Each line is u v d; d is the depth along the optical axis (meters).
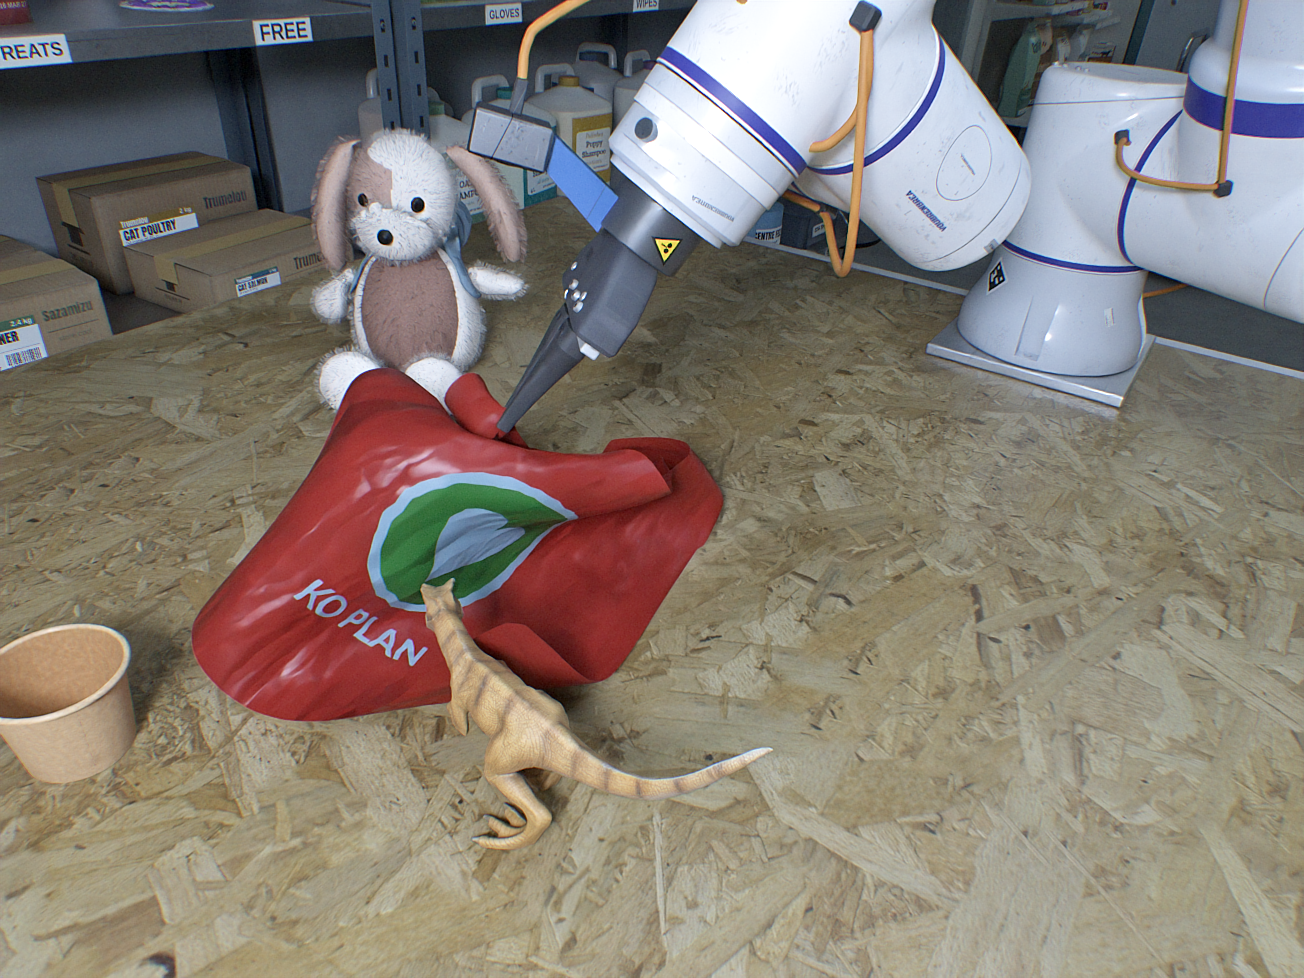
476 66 2.216
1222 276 0.802
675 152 0.464
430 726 0.531
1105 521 0.753
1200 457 0.855
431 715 0.538
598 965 0.417
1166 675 0.600
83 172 1.499
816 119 0.468
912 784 0.514
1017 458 0.835
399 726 0.530
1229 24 0.711
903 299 1.170
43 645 0.502
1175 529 0.749
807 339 1.044
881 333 1.070
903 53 0.470
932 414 0.901
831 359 1.000
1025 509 0.763
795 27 0.441
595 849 0.468
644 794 0.404
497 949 0.421
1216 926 0.449
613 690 0.563
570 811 0.487
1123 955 0.434
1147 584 0.683
